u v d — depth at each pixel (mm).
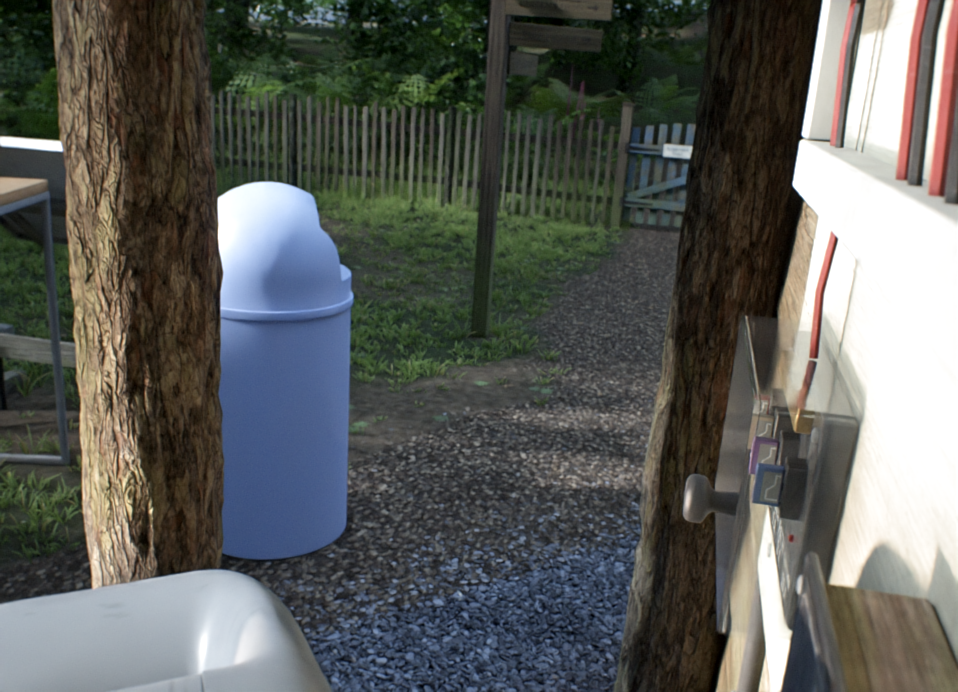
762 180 1137
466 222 8823
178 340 986
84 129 909
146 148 915
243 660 269
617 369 4735
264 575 2616
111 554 1040
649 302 6258
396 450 3532
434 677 2231
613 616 2553
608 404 4207
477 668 2297
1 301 5165
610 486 3349
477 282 5033
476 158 9499
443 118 9456
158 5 888
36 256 6073
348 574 2650
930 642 233
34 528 2744
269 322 2477
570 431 3849
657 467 1289
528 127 9292
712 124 1147
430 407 4009
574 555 2851
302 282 2479
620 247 8297
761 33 1087
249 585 334
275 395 2545
